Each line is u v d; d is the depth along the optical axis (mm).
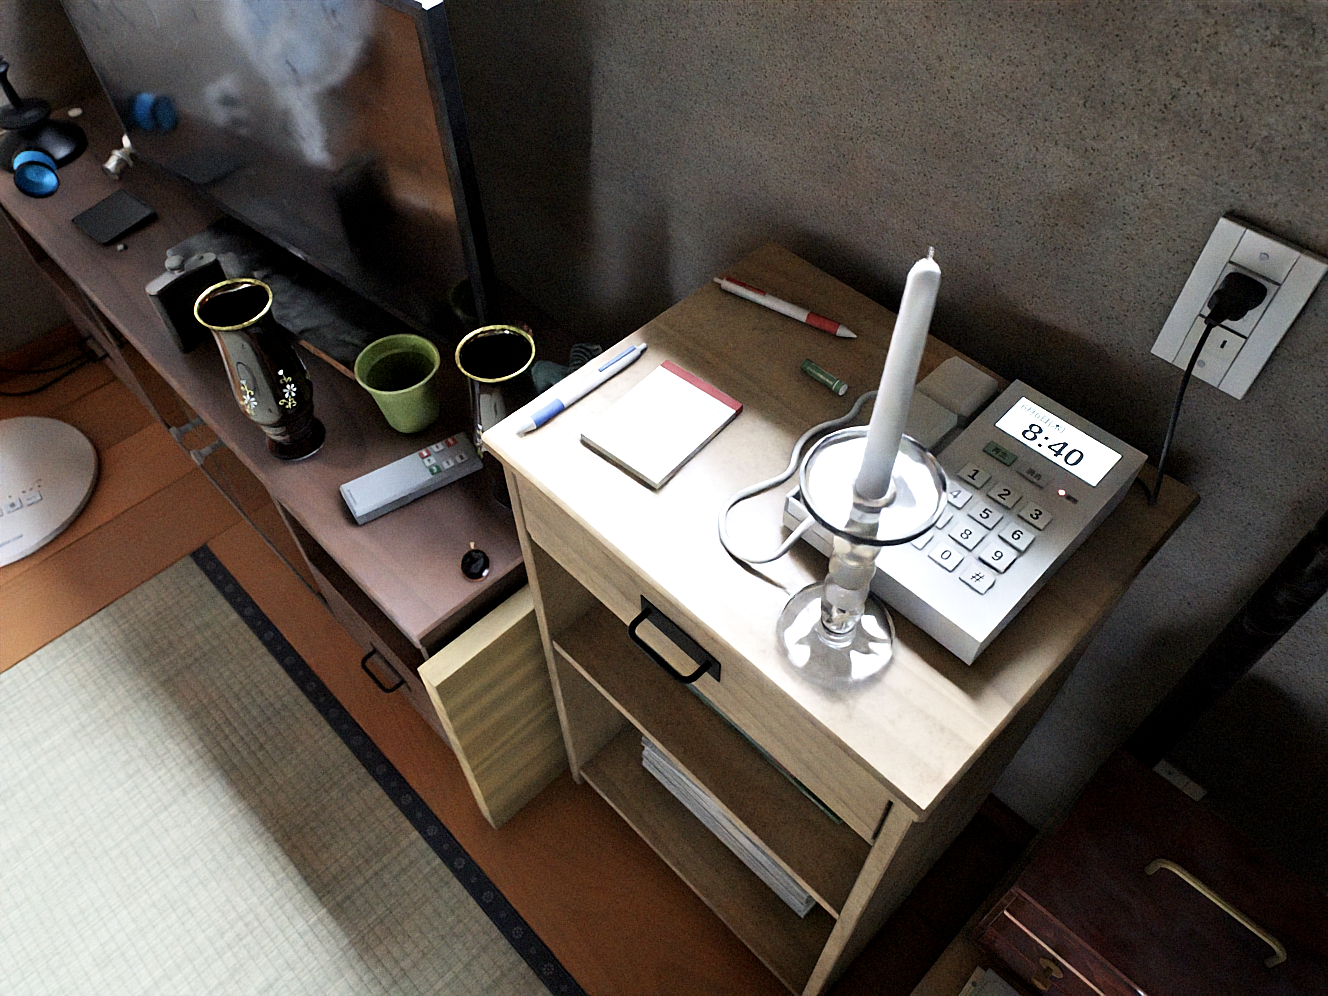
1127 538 710
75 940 1235
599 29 984
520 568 1042
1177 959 686
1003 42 680
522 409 797
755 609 679
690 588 690
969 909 1241
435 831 1312
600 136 1087
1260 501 740
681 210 1056
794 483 746
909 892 1213
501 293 1292
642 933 1229
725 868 1221
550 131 1154
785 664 652
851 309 864
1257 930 668
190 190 1442
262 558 1586
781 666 652
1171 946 691
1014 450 700
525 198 1286
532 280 1406
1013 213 753
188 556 1591
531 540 887
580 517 731
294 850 1299
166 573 1572
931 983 825
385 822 1320
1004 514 672
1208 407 726
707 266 1080
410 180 970
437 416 1155
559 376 1108
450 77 848
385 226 1064
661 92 970
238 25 991
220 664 1470
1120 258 709
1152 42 609
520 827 1313
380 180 1007
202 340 1238
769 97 869
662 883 1266
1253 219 625
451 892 1263
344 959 1216
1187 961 685
